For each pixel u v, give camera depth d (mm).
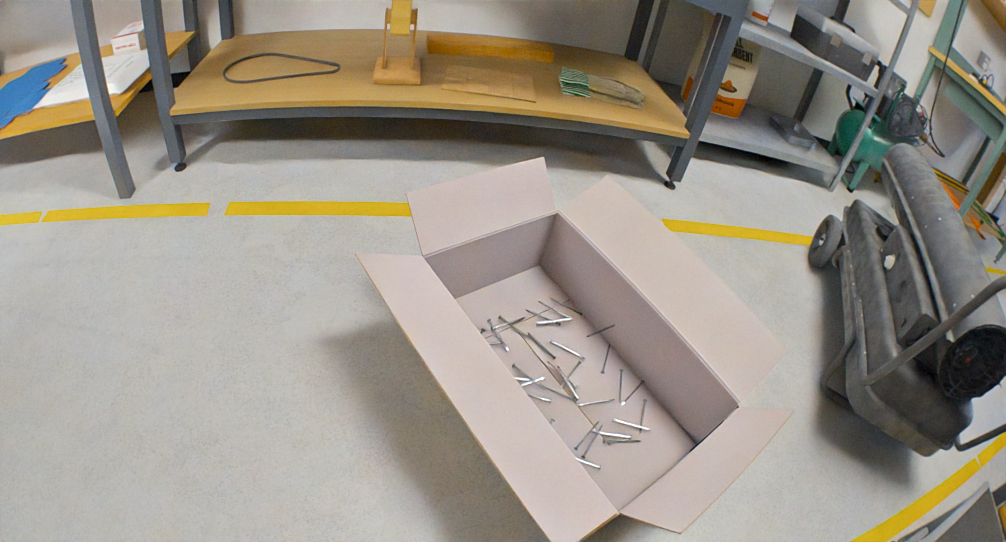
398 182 1212
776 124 1581
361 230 1081
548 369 890
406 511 687
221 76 1156
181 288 910
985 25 1109
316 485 694
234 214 1074
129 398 725
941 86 1504
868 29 1372
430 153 1315
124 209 1049
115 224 1010
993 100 1002
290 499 670
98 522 557
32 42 1169
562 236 964
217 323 867
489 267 959
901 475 747
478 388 628
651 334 831
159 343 815
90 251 940
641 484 742
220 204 1094
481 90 1177
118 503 592
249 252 1000
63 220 997
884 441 815
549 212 944
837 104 1705
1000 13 893
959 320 442
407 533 662
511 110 1145
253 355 834
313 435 751
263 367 821
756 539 673
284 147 1276
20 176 1111
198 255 976
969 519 372
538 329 949
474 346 696
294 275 972
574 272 968
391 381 839
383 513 679
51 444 619
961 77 1194
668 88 1632
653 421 828
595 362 910
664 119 1239
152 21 834
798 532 676
